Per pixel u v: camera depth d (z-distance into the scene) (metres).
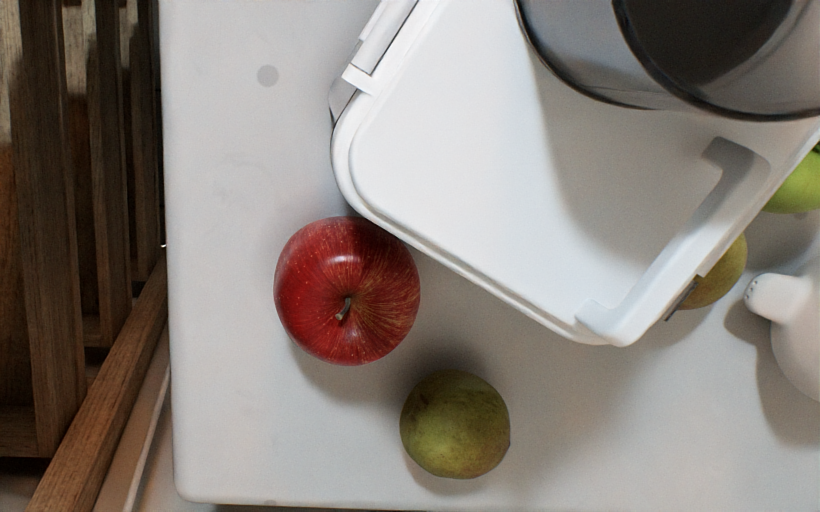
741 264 0.338
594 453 0.422
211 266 0.408
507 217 0.203
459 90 0.195
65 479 0.574
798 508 0.422
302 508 0.602
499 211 0.203
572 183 0.199
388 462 0.432
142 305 0.928
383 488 0.437
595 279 0.206
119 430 0.691
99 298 0.817
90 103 0.762
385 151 0.200
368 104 0.202
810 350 0.350
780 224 0.381
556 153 0.198
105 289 0.814
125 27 1.017
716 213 0.179
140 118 0.984
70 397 0.665
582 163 0.198
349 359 0.349
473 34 0.191
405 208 0.204
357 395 0.422
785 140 0.193
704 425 0.413
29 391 0.676
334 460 0.434
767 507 0.424
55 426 0.621
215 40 0.376
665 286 0.184
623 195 0.199
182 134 0.390
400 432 0.393
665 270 0.184
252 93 0.382
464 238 0.205
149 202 1.048
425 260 0.399
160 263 1.091
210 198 0.398
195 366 0.424
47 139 0.592
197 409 0.431
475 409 0.368
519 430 0.421
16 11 0.526
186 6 0.373
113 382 0.729
